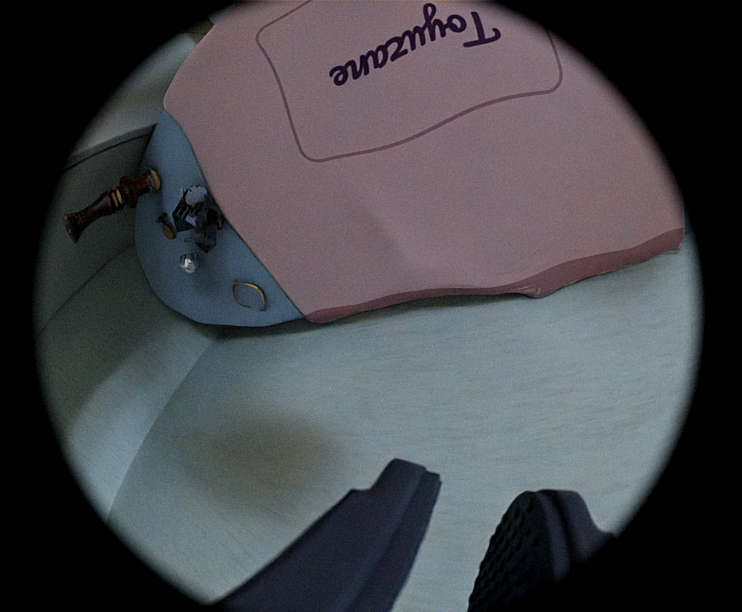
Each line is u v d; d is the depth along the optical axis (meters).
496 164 0.129
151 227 0.262
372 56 0.097
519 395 0.138
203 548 0.124
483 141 0.121
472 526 0.091
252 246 0.240
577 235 0.137
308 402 0.235
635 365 0.095
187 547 0.125
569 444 0.095
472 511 0.098
